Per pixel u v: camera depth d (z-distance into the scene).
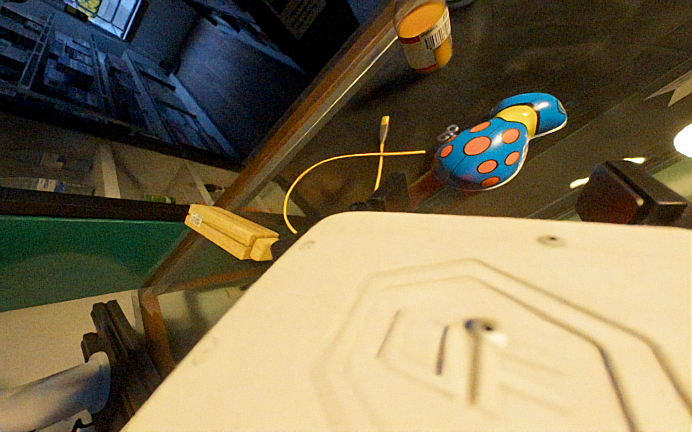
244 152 2.044
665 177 0.213
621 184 0.066
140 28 3.202
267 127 1.913
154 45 3.419
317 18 1.333
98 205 0.490
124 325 0.481
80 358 0.628
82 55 1.940
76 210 0.470
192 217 0.321
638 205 0.058
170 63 3.420
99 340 0.447
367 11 1.506
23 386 0.342
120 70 2.224
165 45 3.479
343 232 0.062
